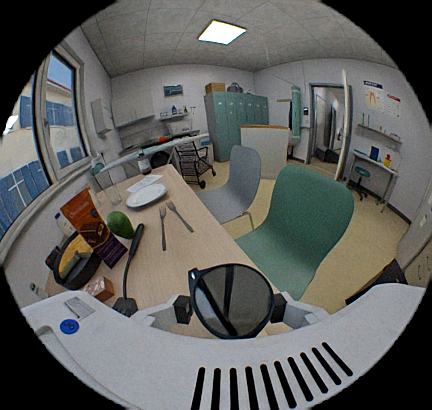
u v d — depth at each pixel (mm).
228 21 463
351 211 281
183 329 131
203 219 355
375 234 731
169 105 2235
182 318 59
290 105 2167
